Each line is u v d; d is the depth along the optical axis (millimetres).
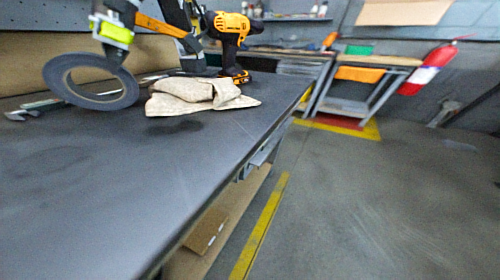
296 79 586
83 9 406
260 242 808
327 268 724
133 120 288
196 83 363
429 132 1800
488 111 1690
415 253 782
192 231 623
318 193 1068
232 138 246
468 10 1309
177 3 403
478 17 1314
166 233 127
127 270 107
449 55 1407
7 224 131
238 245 795
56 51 410
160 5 322
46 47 394
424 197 1060
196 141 237
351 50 1586
